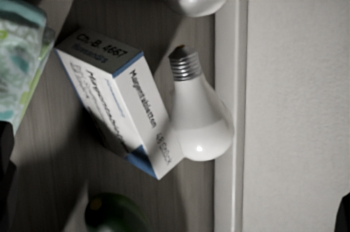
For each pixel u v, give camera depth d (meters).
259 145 0.656
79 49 0.502
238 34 0.608
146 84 0.490
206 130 0.590
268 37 0.601
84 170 0.579
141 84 0.487
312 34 0.561
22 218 0.550
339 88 0.558
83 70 0.498
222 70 0.637
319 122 0.587
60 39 0.518
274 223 0.675
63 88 0.535
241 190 0.691
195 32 0.614
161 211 0.664
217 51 0.634
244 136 0.668
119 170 0.607
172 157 0.535
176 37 0.600
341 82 0.554
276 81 0.611
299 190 0.633
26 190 0.544
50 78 0.524
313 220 0.631
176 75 0.591
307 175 0.619
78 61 0.494
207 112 0.591
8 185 0.092
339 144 0.577
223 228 0.716
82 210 0.593
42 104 0.527
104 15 0.539
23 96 0.457
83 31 0.520
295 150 0.620
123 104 0.483
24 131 0.524
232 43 0.615
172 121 0.605
